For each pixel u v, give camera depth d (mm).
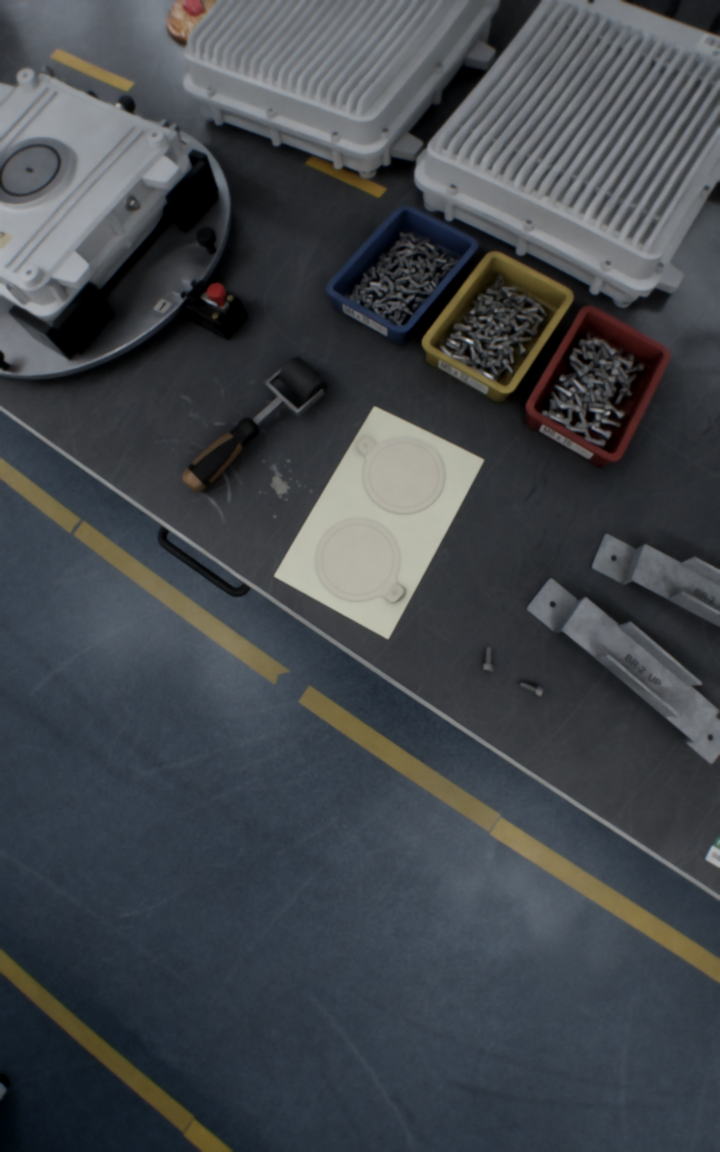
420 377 587
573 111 536
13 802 1383
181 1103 1220
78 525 1504
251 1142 1194
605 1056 1174
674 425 559
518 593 541
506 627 536
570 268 577
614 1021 1187
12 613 1475
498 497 559
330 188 644
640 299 588
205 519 576
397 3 582
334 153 613
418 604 546
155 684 1412
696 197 517
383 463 571
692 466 550
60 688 1428
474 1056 1197
